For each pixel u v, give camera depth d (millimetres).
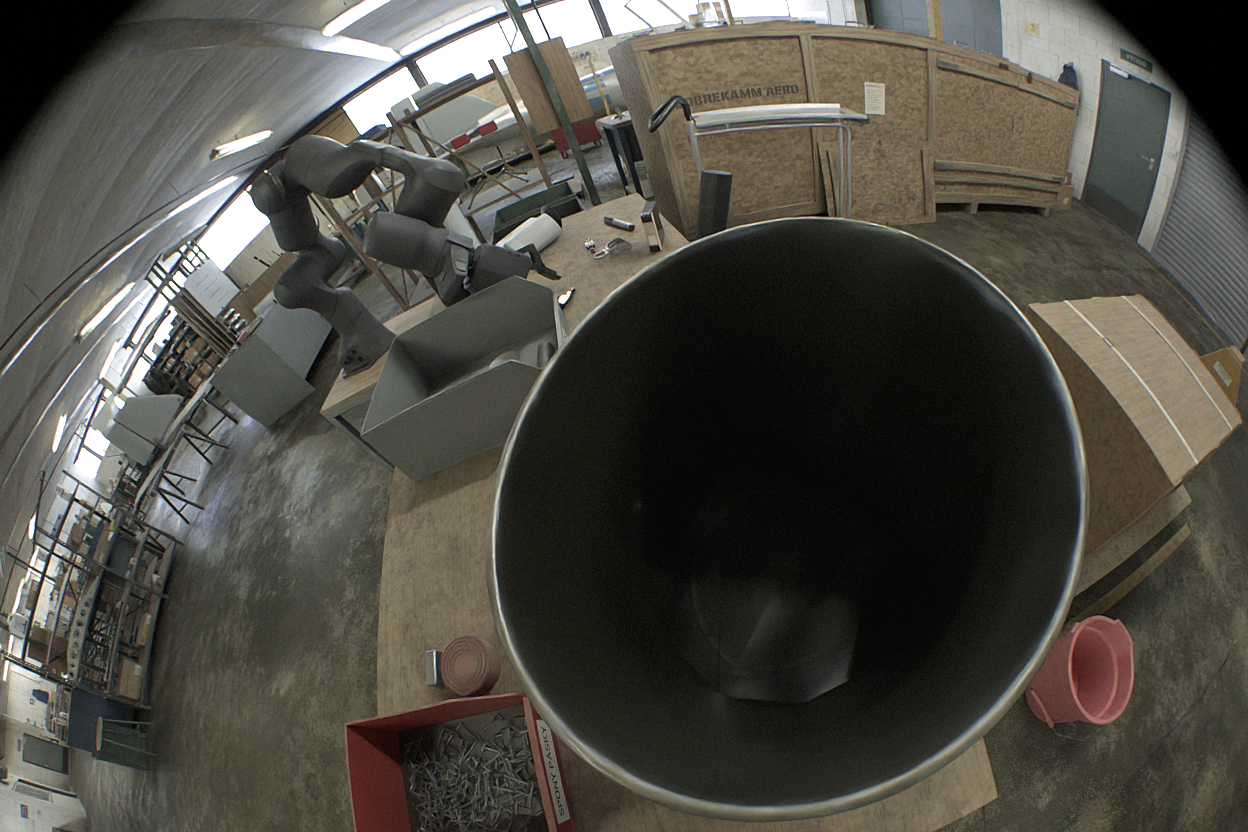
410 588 522
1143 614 658
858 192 1736
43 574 1299
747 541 304
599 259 759
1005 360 117
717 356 232
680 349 215
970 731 64
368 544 1880
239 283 5944
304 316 3105
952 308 140
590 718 106
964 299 130
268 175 409
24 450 1792
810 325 215
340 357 999
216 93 968
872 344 201
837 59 1025
